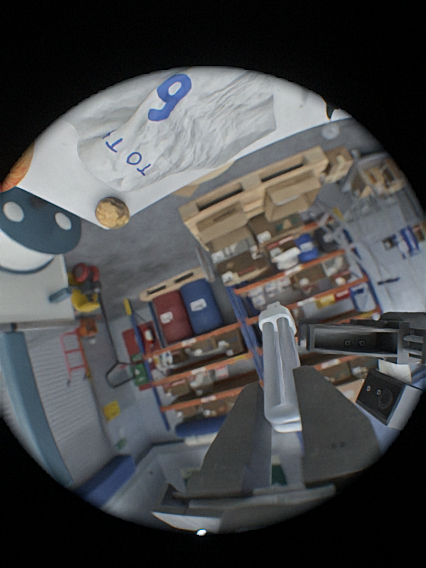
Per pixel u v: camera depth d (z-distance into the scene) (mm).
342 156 1424
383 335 174
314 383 123
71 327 876
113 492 2616
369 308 3367
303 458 80
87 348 3873
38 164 222
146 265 2525
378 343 180
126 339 4675
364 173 1442
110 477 2721
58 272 905
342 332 190
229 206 1588
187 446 4000
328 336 191
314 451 86
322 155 1376
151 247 2124
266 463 111
